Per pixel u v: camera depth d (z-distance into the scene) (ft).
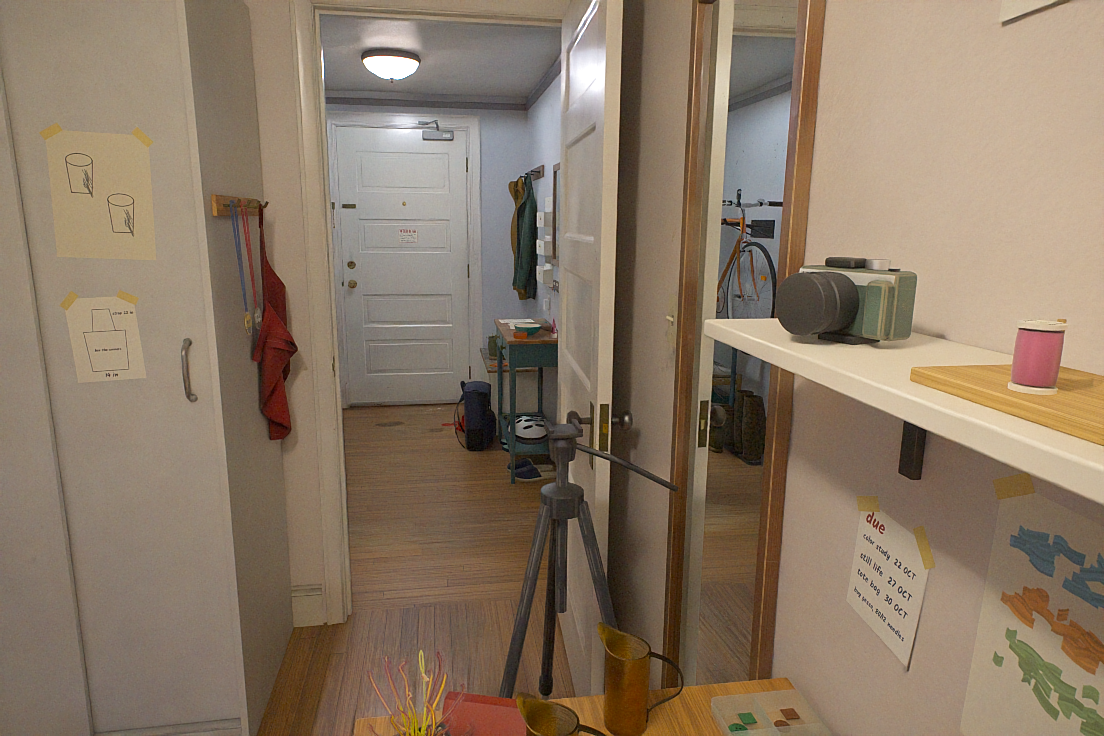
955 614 2.449
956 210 2.397
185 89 5.196
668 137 5.276
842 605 3.132
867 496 2.921
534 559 4.151
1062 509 2.019
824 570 3.271
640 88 5.953
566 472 4.189
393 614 8.524
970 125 2.329
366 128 16.508
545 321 14.415
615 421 5.782
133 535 5.909
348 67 13.803
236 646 6.111
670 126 5.227
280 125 7.201
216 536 6.018
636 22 6.027
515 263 16.227
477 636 8.088
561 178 7.593
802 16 3.176
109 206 5.382
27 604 5.802
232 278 6.076
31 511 5.660
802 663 3.495
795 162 3.265
